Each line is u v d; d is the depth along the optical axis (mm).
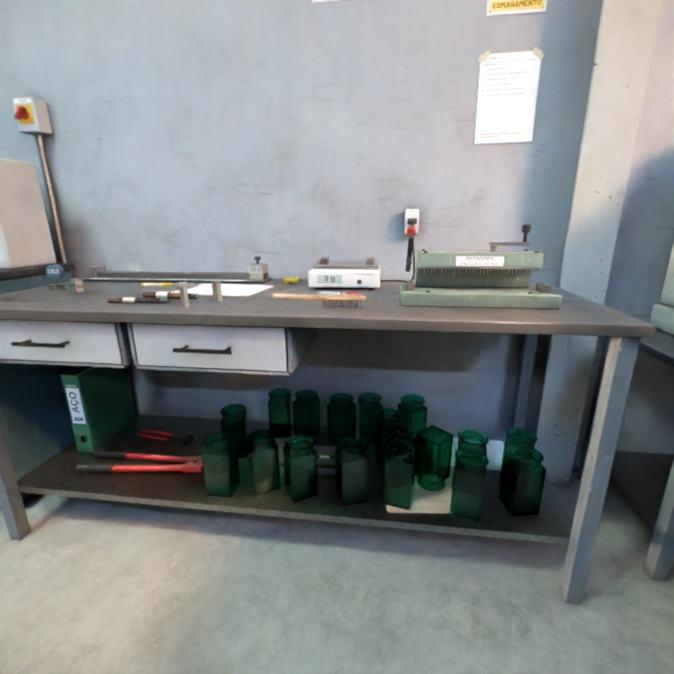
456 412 1810
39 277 1597
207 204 1692
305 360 1839
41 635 1084
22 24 1586
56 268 1427
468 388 1769
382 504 1296
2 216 1447
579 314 1005
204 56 1528
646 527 1452
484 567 1288
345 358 1808
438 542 1390
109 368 1687
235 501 1315
